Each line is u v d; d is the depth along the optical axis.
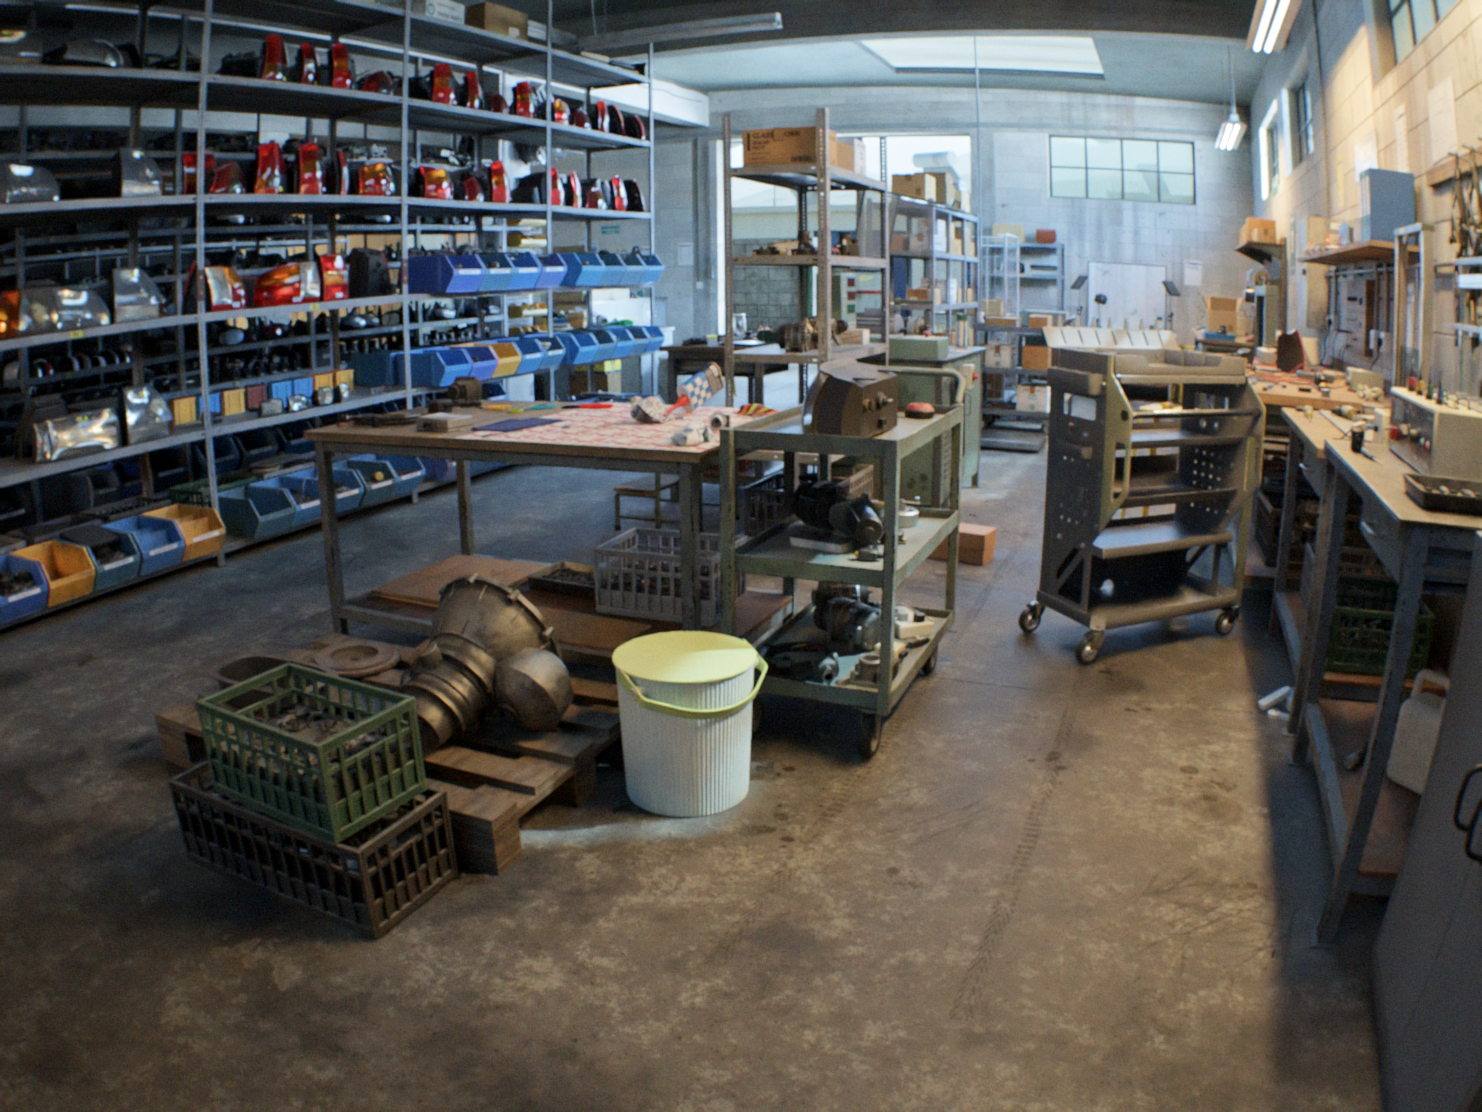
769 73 11.358
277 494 4.909
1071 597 3.654
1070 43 8.812
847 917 2.008
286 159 5.004
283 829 1.909
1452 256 2.688
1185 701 2.988
